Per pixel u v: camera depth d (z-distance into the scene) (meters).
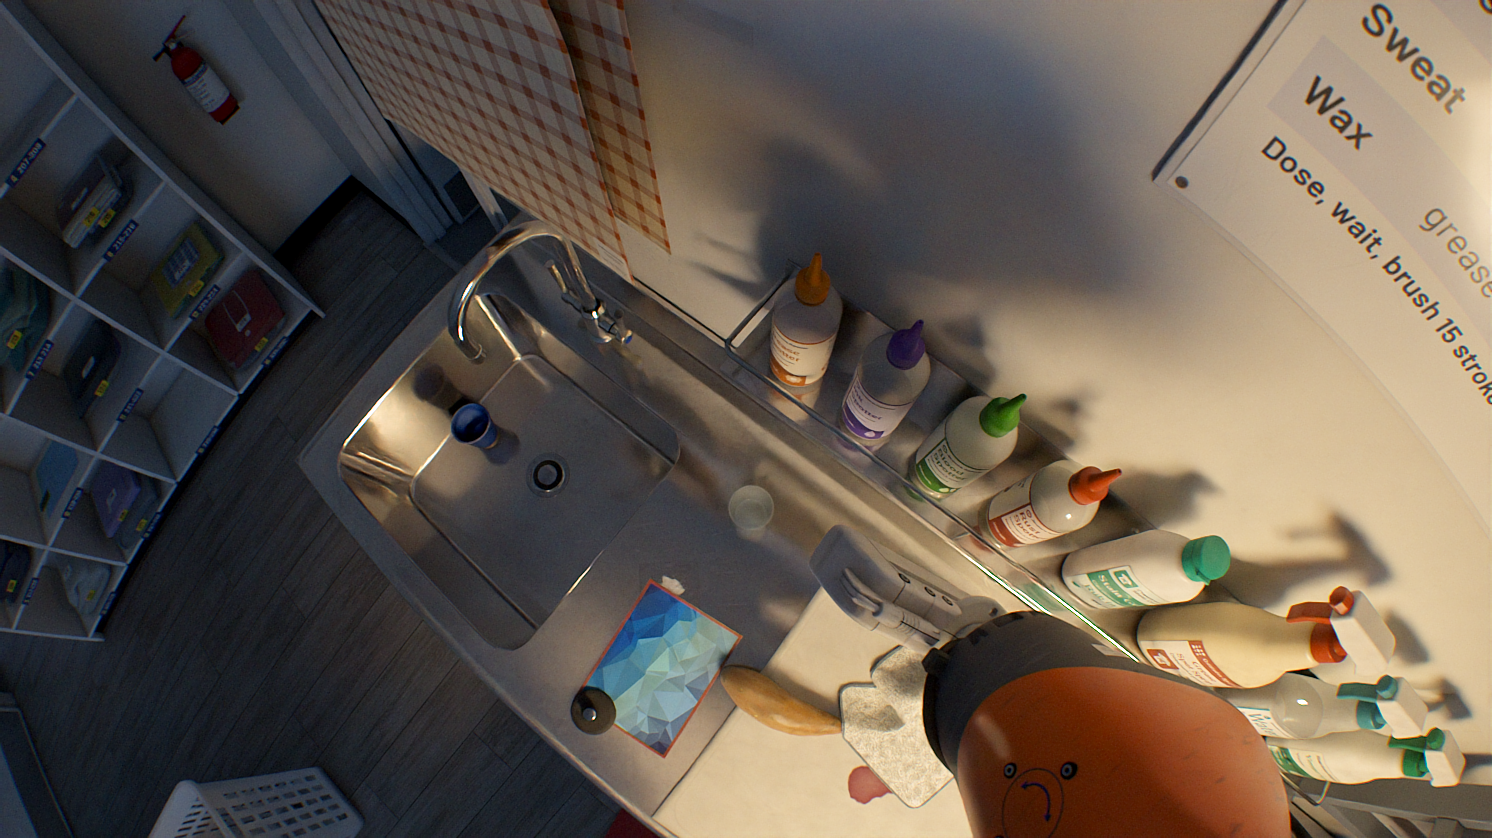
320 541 1.754
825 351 0.513
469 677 1.623
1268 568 0.376
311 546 1.748
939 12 0.247
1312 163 0.164
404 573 0.845
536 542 1.091
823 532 0.860
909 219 0.398
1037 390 0.450
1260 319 0.246
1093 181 0.268
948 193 0.352
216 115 1.383
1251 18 0.143
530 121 0.373
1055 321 0.375
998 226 0.345
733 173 0.493
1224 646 0.373
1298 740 0.398
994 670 0.251
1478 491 0.168
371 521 0.871
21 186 0.889
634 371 0.944
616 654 0.807
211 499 1.801
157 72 1.145
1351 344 0.202
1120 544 0.431
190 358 1.614
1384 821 0.456
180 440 1.775
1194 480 0.382
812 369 0.539
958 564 0.840
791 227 0.506
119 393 1.393
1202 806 0.128
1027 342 0.414
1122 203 0.265
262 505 1.794
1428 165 0.118
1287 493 0.310
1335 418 0.241
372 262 2.103
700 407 0.923
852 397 0.511
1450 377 0.158
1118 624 0.504
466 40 0.324
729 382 0.934
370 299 2.047
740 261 0.621
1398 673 0.303
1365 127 0.133
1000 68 0.252
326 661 1.626
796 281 0.445
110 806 1.358
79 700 1.499
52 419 1.167
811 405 0.580
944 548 0.848
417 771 1.524
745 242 0.581
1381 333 0.183
